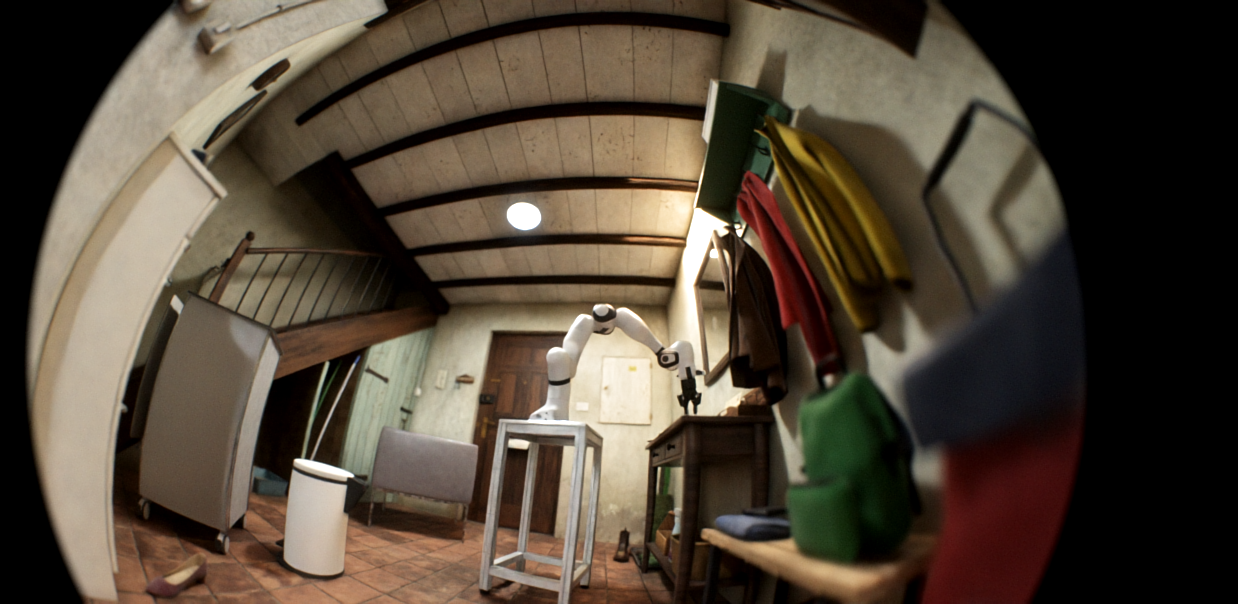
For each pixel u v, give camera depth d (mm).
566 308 3285
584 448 1126
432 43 873
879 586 147
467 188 1932
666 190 1723
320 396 2277
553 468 2726
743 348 867
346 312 2883
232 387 636
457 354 3256
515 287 3132
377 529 1555
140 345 624
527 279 2903
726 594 946
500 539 2066
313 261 2303
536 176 1820
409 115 1313
